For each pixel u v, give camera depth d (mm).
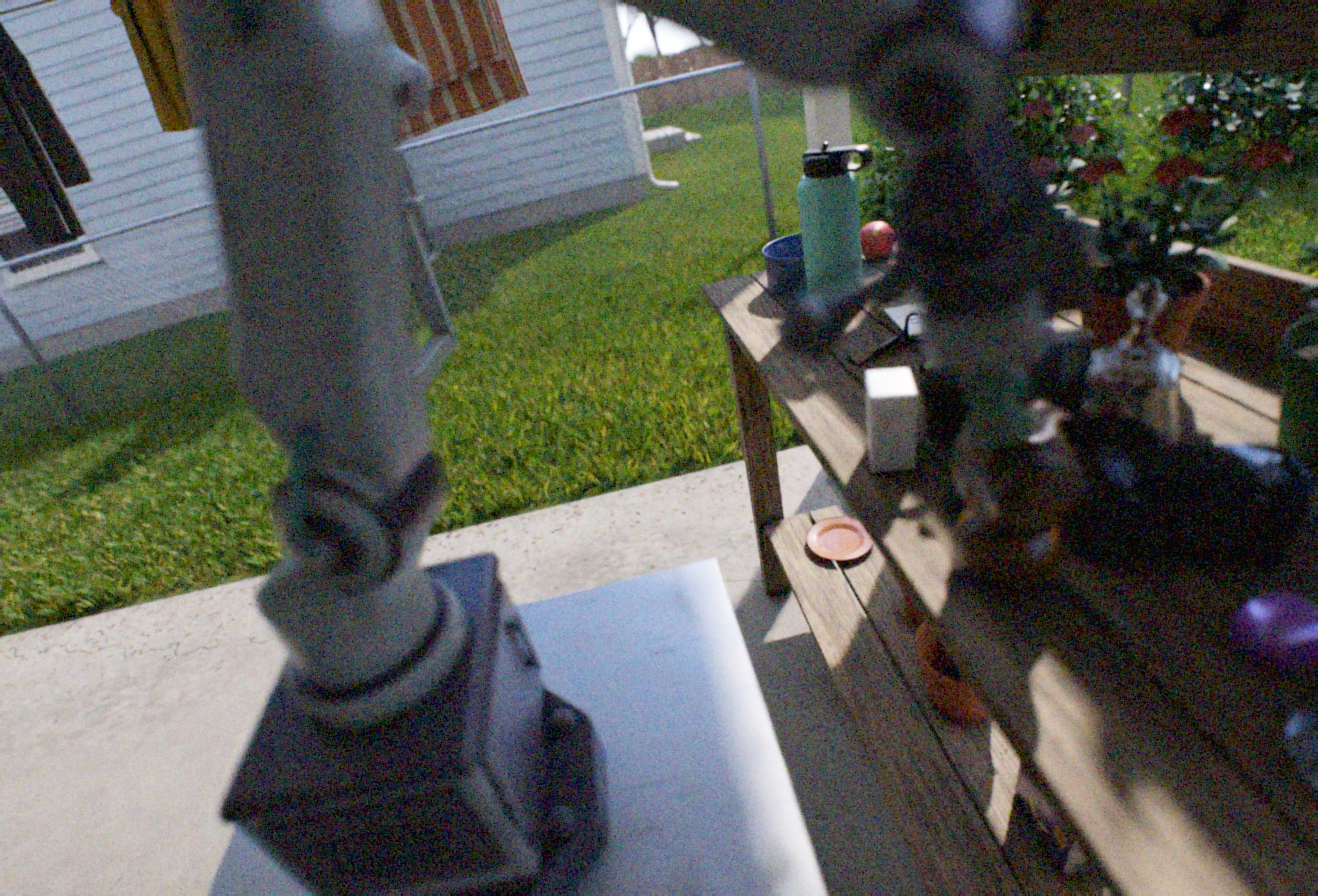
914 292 272
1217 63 644
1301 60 564
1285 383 515
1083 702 396
